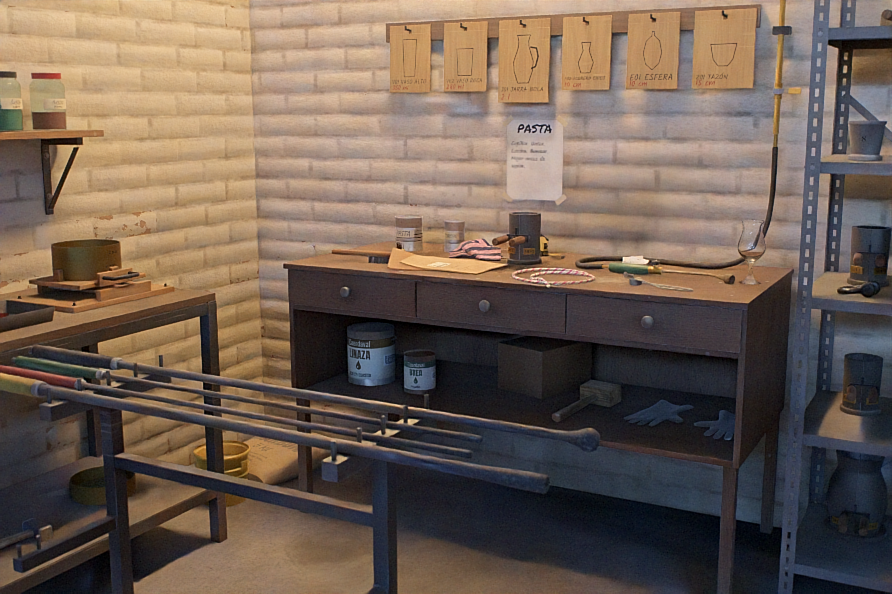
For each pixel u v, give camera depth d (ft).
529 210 11.873
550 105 11.521
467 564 10.184
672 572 9.982
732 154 10.612
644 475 11.696
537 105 11.589
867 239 9.287
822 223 10.307
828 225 10.149
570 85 11.176
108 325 9.089
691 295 8.946
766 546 10.556
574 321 9.405
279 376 14.126
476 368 12.211
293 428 14.142
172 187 12.367
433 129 12.297
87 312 9.306
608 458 11.876
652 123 10.975
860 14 9.800
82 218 11.190
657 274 10.092
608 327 9.250
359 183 12.955
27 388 6.113
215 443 10.504
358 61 12.655
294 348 11.143
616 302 9.174
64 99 10.215
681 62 10.733
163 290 10.226
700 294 8.993
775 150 10.259
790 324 10.626
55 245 9.996
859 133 8.741
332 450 4.945
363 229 13.025
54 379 6.356
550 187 11.664
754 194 10.591
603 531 10.966
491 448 12.625
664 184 11.023
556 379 11.016
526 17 11.402
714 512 11.358
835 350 10.429
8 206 10.307
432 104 12.244
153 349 12.319
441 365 12.362
